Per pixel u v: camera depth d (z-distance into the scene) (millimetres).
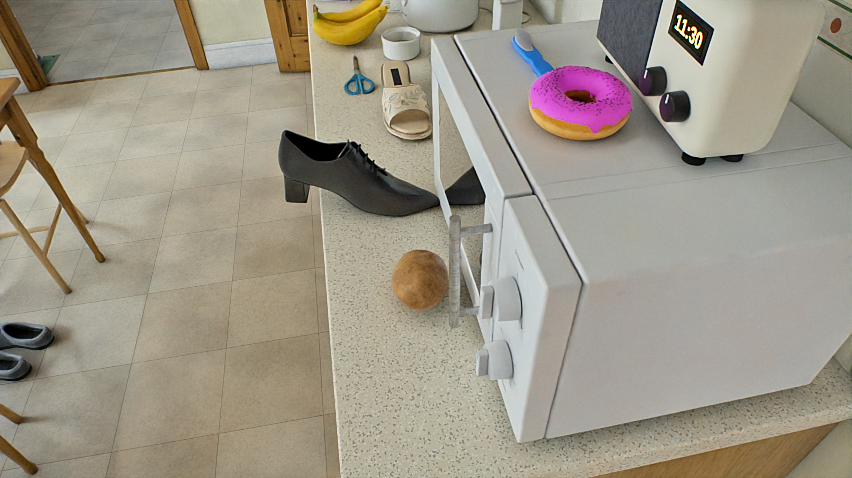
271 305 1941
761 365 570
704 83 455
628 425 617
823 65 622
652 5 518
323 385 1702
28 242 1843
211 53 3213
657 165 519
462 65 681
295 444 1566
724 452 670
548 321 444
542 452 598
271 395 1682
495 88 633
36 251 1872
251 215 2297
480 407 639
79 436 1599
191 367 1763
